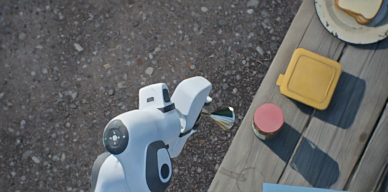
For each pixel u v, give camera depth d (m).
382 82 2.482
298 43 2.519
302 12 2.538
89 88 3.294
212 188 2.443
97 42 3.327
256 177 2.443
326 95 2.427
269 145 2.460
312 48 2.514
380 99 2.472
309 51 2.458
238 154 2.460
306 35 2.523
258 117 2.355
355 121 2.462
